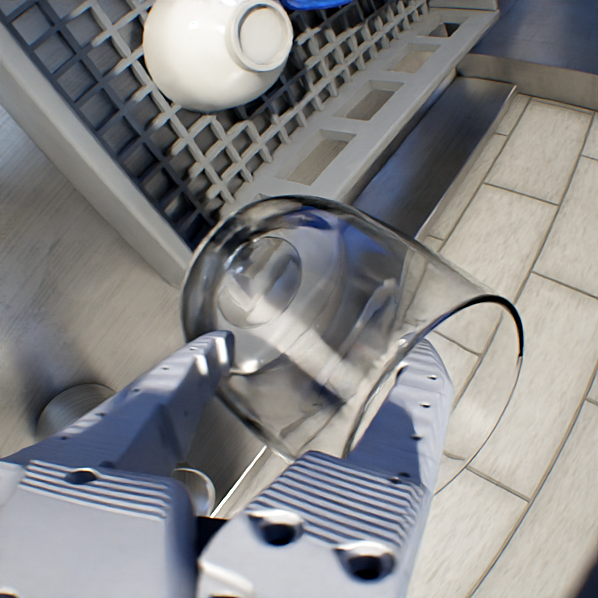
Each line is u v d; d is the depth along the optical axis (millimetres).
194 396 99
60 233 281
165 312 380
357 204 513
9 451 298
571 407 322
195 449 417
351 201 516
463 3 440
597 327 346
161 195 333
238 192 382
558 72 470
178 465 278
